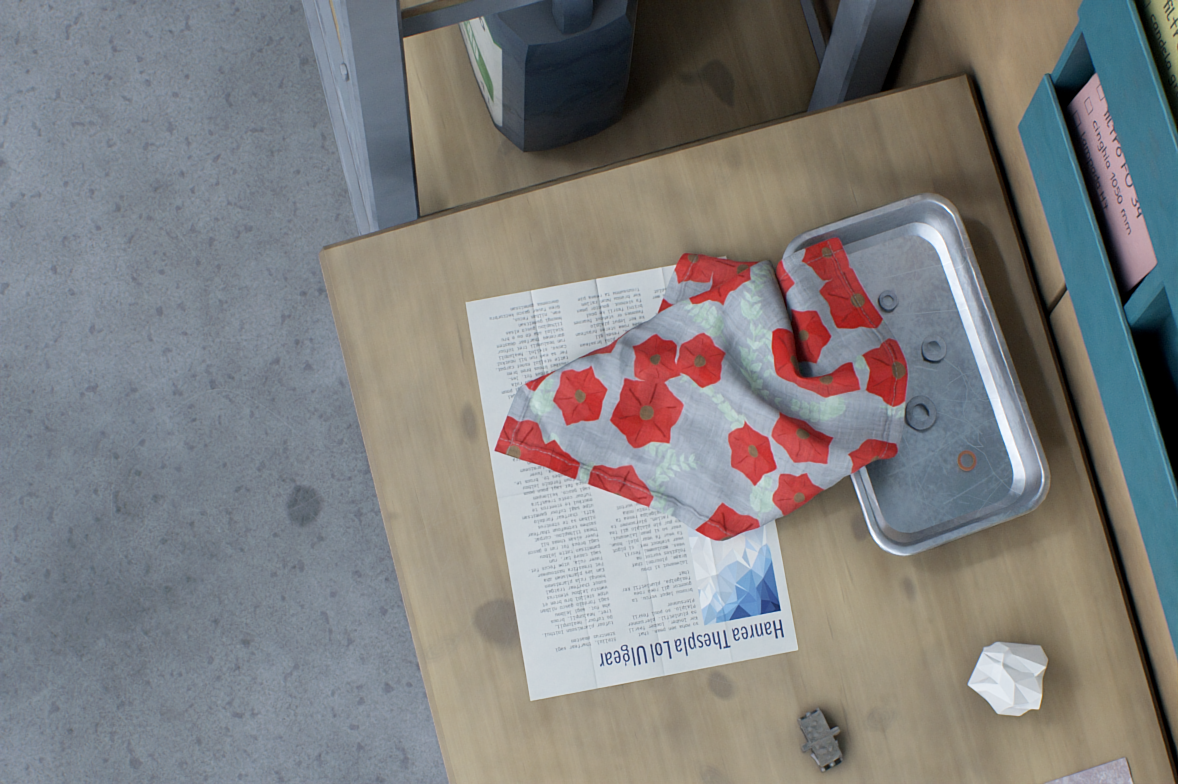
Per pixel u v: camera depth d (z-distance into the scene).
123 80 2.595
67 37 2.602
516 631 1.592
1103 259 1.395
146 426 2.529
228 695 2.482
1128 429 1.425
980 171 1.657
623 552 1.603
